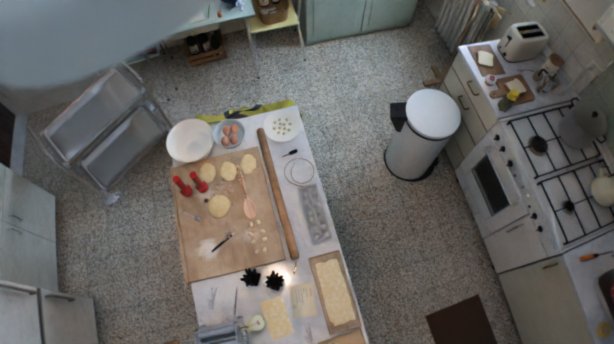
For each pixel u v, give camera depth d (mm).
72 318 1963
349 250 2522
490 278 2421
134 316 2334
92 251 2514
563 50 1986
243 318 1569
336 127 2912
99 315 2328
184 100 3031
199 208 1755
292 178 1831
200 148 1902
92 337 2111
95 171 2548
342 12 2933
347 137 2875
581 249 1631
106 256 2501
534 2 2101
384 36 3298
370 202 2661
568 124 1786
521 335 2129
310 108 2985
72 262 2477
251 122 1968
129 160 2582
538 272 1870
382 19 3125
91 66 276
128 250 2521
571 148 1889
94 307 2260
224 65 3174
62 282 2414
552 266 1693
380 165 2778
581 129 1705
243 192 1773
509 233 2080
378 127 2910
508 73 2065
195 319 2335
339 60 3183
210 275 1626
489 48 2138
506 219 2072
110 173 2541
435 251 2509
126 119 2723
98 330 2285
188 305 2372
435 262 2478
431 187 2702
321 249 1693
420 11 3438
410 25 3358
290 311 1581
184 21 299
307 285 1626
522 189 1873
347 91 3050
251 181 1810
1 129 2954
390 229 2578
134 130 2683
